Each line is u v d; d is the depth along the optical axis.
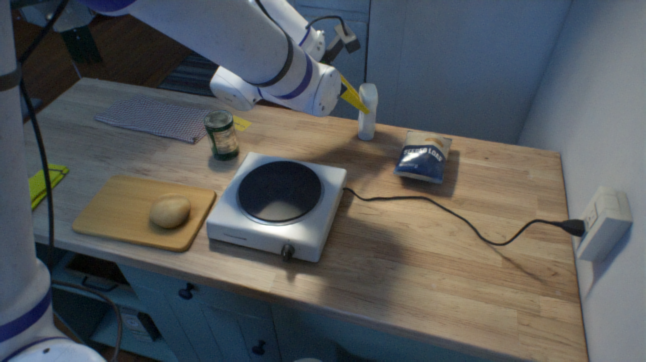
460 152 1.113
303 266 0.881
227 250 0.914
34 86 3.068
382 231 0.939
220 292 0.971
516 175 1.050
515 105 1.564
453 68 1.533
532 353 0.746
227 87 0.846
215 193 1.016
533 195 1.002
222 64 0.605
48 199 0.603
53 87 3.056
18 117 0.495
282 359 1.148
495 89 1.543
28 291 0.567
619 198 0.717
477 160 1.090
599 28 1.005
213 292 0.982
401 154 1.036
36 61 3.316
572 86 1.119
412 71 1.586
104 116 1.232
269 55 0.628
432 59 1.532
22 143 0.512
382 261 0.885
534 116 1.464
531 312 0.799
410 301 0.820
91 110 1.283
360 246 0.913
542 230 0.931
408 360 0.939
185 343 1.281
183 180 1.066
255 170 0.987
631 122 0.755
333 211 0.928
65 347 0.548
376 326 0.811
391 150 1.125
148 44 3.468
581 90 1.044
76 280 1.350
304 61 0.729
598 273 0.769
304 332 0.992
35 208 1.012
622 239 0.707
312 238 0.861
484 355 0.770
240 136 1.181
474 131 1.689
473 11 1.381
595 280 0.775
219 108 1.275
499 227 0.939
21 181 0.518
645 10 0.787
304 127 1.202
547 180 1.035
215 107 1.279
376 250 0.904
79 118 1.257
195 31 0.507
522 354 0.745
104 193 1.021
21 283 0.556
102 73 2.491
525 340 0.762
